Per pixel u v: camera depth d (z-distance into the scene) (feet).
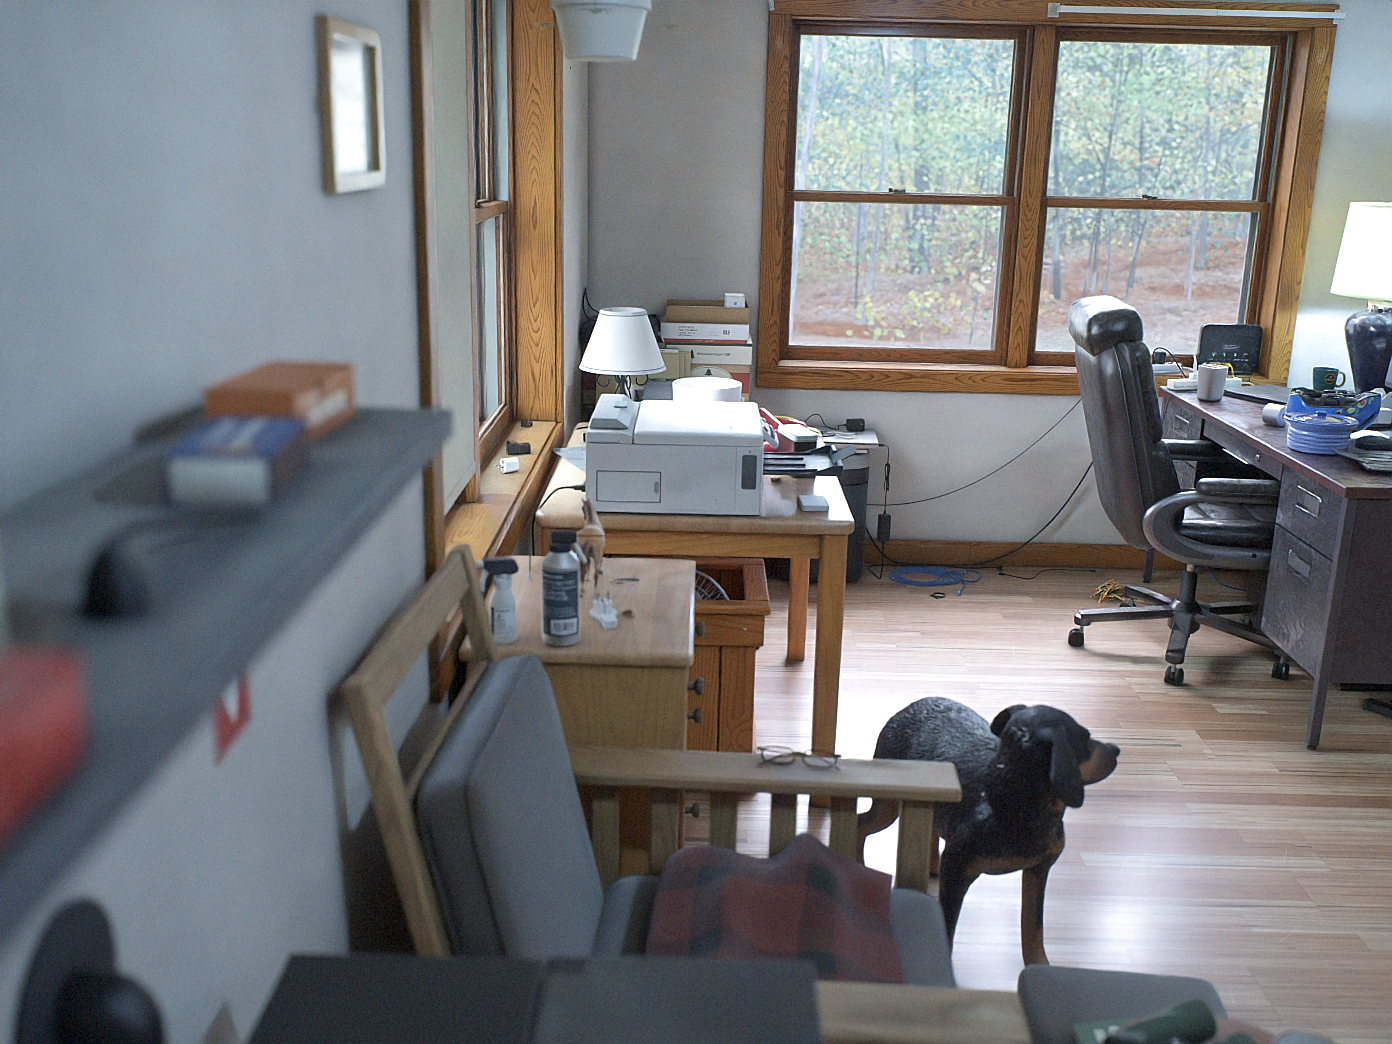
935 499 17.454
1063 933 9.430
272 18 4.428
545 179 12.762
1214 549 13.526
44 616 2.057
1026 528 17.549
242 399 3.339
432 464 6.989
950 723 8.899
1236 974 9.006
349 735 5.642
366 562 5.862
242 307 4.206
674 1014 3.826
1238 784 11.715
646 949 6.322
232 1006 4.267
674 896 6.680
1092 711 13.163
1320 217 16.493
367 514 2.943
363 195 5.661
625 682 7.684
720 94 16.159
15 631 2.067
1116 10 15.615
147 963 3.587
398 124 6.272
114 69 3.259
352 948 5.778
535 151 12.696
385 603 6.239
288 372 3.594
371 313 5.846
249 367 4.284
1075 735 8.051
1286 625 12.957
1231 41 16.491
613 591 8.630
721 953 6.088
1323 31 15.875
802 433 11.659
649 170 16.395
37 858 1.491
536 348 13.183
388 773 5.301
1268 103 16.729
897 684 13.708
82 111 3.098
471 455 10.074
